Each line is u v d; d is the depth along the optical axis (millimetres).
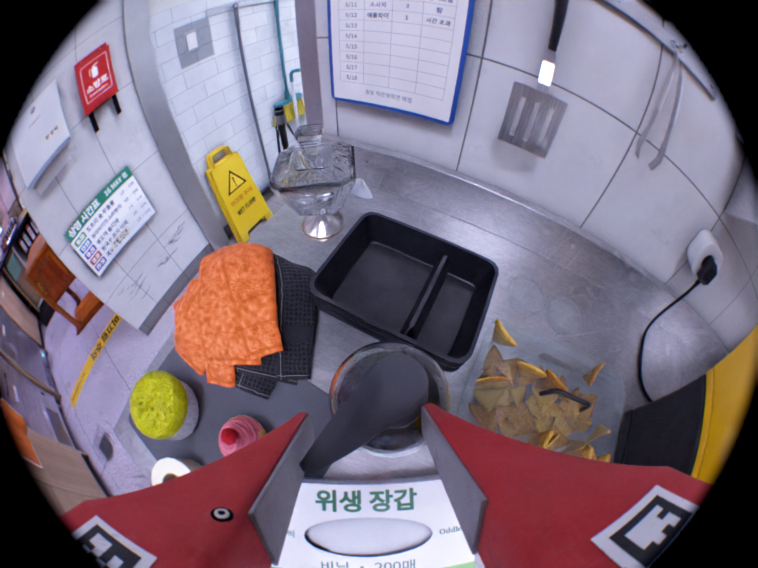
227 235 1643
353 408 75
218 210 1481
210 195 1371
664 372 324
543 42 213
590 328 388
